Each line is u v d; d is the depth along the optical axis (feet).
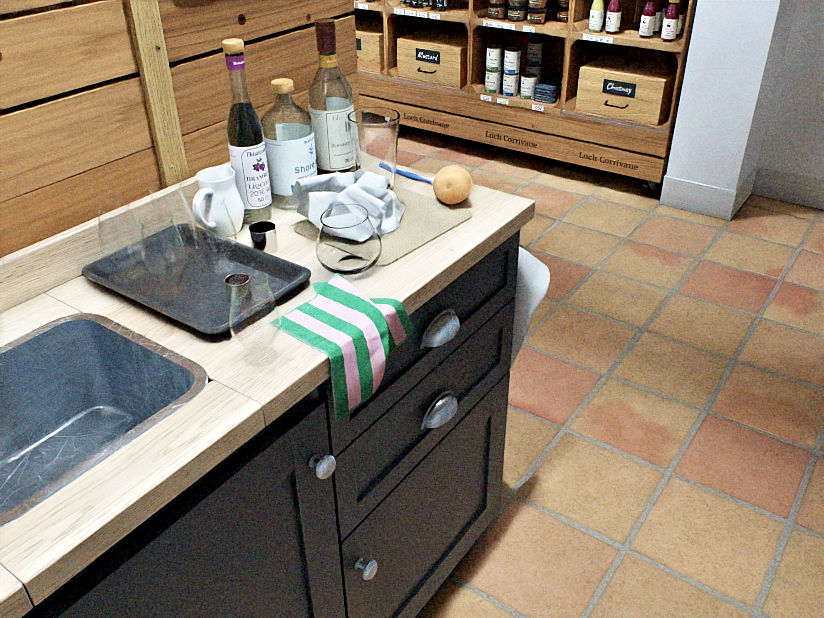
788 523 6.129
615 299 9.022
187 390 3.156
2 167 3.417
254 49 4.418
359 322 3.336
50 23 3.396
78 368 3.511
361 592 4.257
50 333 3.351
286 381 3.008
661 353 8.096
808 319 8.610
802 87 10.470
